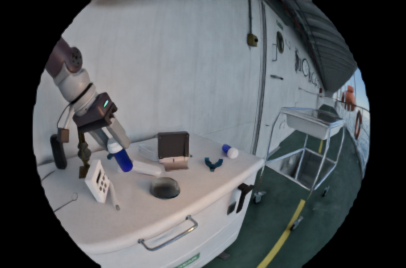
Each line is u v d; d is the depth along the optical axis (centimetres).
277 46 172.0
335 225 70.0
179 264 45.0
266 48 151.5
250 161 65.3
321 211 99.6
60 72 17.8
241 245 83.2
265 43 151.0
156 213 35.4
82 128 28.7
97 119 27.0
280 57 184.4
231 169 58.8
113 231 26.5
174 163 59.6
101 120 27.2
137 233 28.3
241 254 75.5
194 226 34.5
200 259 56.1
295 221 84.7
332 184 136.5
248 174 58.4
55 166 41.8
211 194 45.0
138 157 62.0
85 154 42.6
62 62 16.6
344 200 98.8
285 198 128.4
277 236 86.5
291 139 291.1
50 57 11.9
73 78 20.4
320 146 258.8
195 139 85.7
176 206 38.8
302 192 133.7
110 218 30.1
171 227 34.6
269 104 180.8
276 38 166.8
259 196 121.0
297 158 121.5
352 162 180.5
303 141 283.2
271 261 64.6
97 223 26.9
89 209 30.3
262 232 92.9
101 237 23.2
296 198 126.1
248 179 62.8
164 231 33.3
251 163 63.7
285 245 75.9
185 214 37.5
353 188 109.5
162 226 32.6
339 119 95.7
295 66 265.2
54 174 36.9
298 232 84.8
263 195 135.4
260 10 136.8
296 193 133.6
